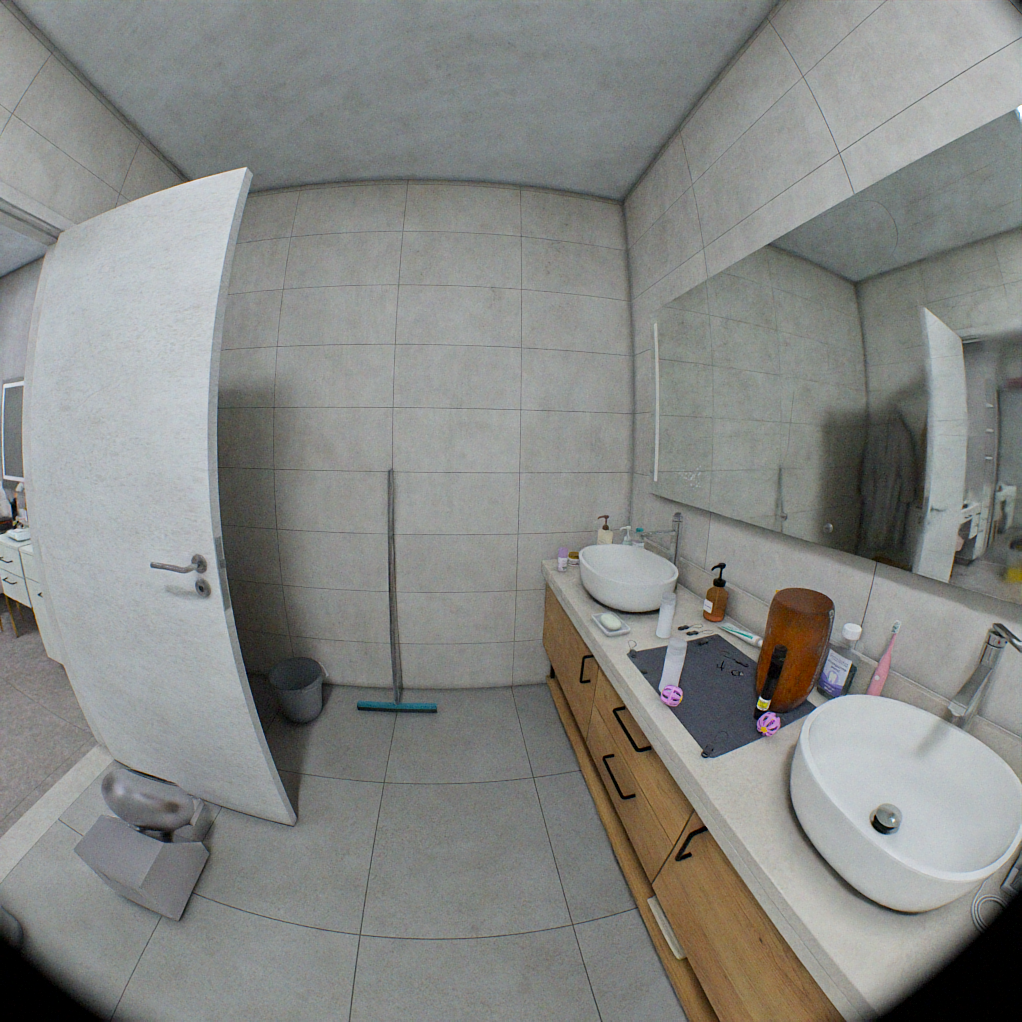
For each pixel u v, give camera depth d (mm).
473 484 1580
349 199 1471
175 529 661
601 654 823
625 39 678
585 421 1625
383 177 1468
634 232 1528
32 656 869
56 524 624
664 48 679
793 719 443
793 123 537
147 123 742
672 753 460
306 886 497
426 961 330
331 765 1019
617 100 955
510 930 437
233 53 608
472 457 1576
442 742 1224
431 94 975
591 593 1090
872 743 279
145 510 653
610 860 645
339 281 1486
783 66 476
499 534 1600
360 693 1498
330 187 1457
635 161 1291
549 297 1589
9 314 1174
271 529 1488
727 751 421
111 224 610
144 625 657
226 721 680
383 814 833
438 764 1099
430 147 1278
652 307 1435
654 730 531
